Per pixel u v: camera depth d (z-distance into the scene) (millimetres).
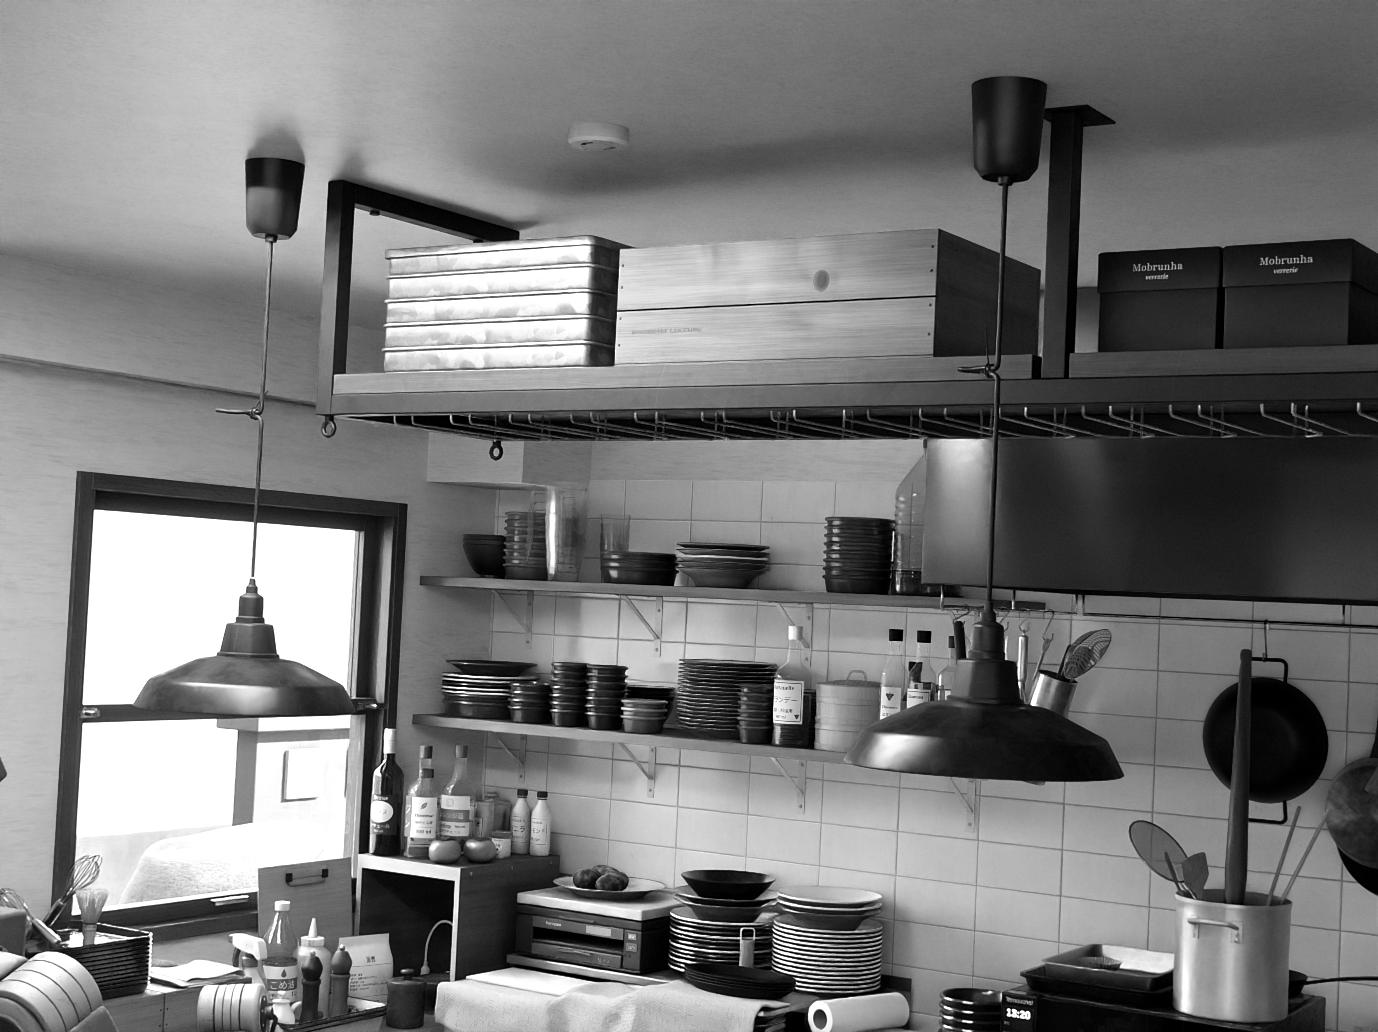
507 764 5275
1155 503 3586
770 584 4883
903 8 2040
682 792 4980
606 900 4792
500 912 4860
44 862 4136
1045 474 3702
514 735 5269
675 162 2804
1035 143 2289
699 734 4725
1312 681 4174
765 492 4905
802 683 4519
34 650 4107
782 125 2559
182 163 2965
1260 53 2141
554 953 4782
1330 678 4154
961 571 3780
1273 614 4225
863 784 4716
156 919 4418
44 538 4124
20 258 3917
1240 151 2585
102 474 4231
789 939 4565
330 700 2839
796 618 4838
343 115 2616
